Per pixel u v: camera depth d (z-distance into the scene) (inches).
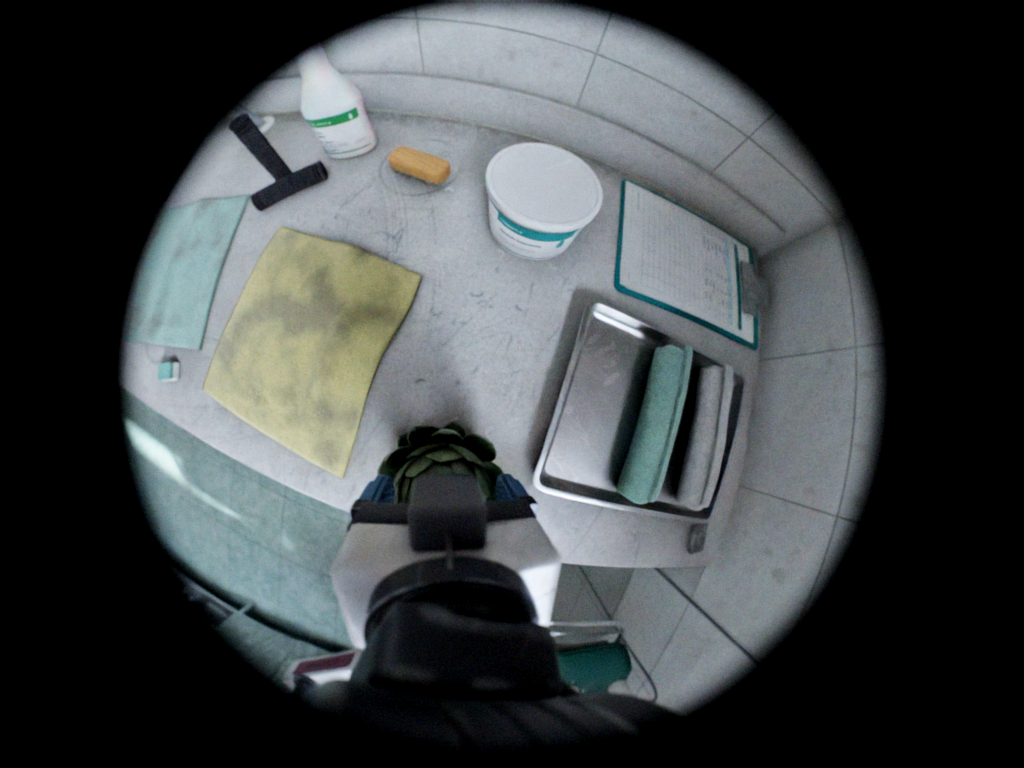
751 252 14.45
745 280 13.81
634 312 12.87
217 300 10.44
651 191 13.64
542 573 3.55
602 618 21.62
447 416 11.53
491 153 12.74
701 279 13.45
